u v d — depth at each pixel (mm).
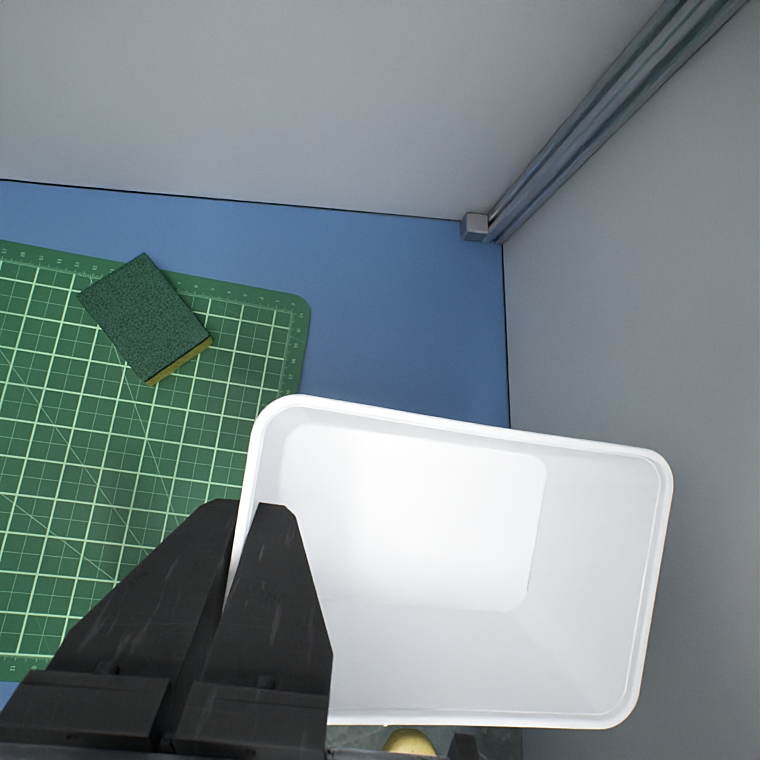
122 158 344
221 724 112
